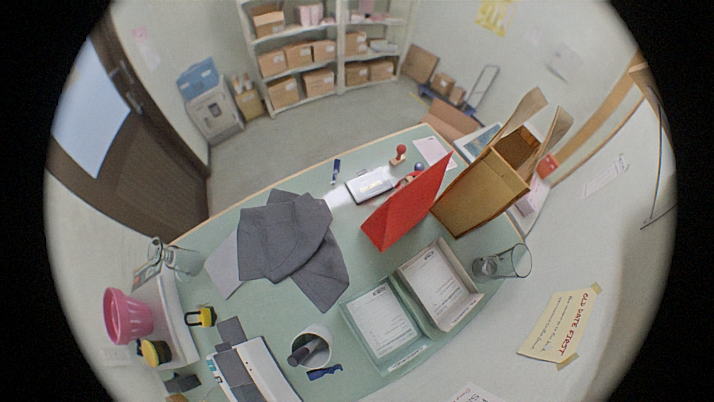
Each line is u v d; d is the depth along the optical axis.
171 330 0.192
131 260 0.295
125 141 0.374
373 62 1.930
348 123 1.753
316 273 0.374
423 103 2.046
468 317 0.337
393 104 1.971
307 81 1.627
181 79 0.838
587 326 0.068
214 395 0.181
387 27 1.762
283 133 1.654
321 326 0.301
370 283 0.375
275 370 0.239
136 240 0.357
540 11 0.467
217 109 1.260
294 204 0.398
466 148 0.589
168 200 0.734
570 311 0.118
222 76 1.248
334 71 2.075
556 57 0.631
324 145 1.595
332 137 1.647
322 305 0.344
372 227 0.384
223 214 0.422
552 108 0.986
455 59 1.716
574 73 0.553
